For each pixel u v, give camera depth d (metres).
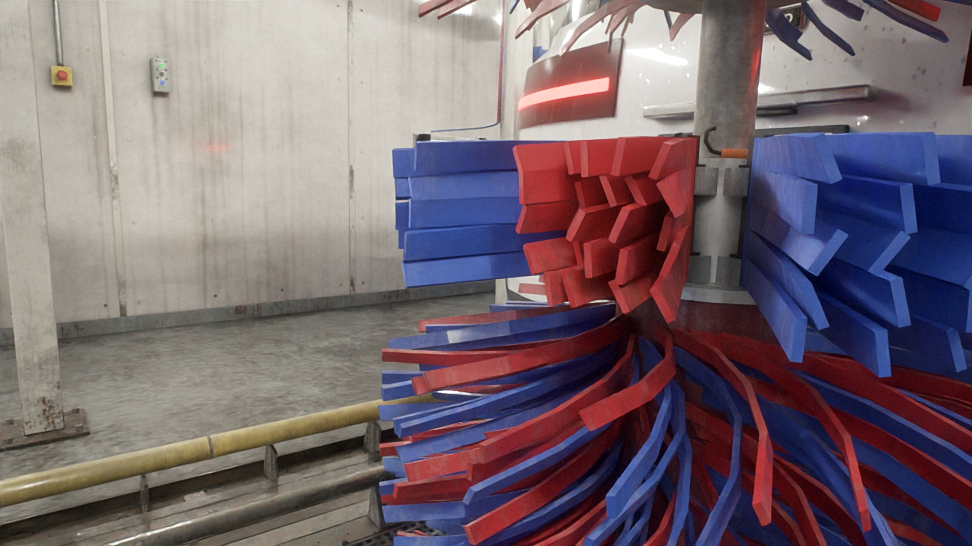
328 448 1.834
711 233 0.596
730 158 0.582
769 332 0.568
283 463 1.756
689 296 0.570
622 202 0.472
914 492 0.440
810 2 0.959
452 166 0.557
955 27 0.809
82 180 2.854
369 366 2.583
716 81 0.606
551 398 0.612
